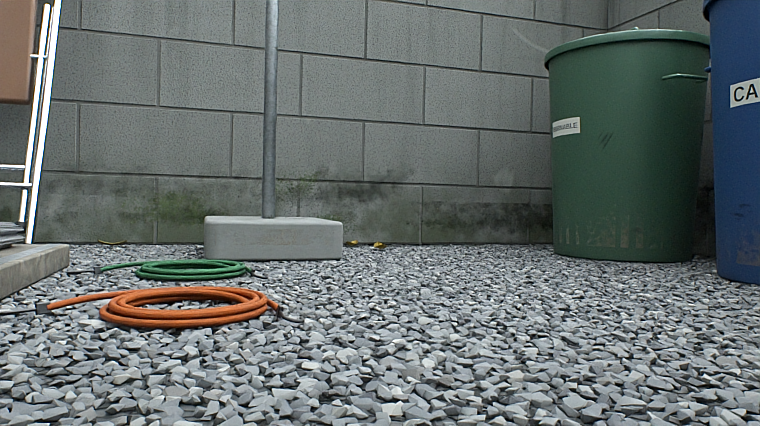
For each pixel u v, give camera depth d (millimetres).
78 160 1505
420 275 1024
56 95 1483
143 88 1546
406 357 480
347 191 1726
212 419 344
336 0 1704
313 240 1221
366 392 400
